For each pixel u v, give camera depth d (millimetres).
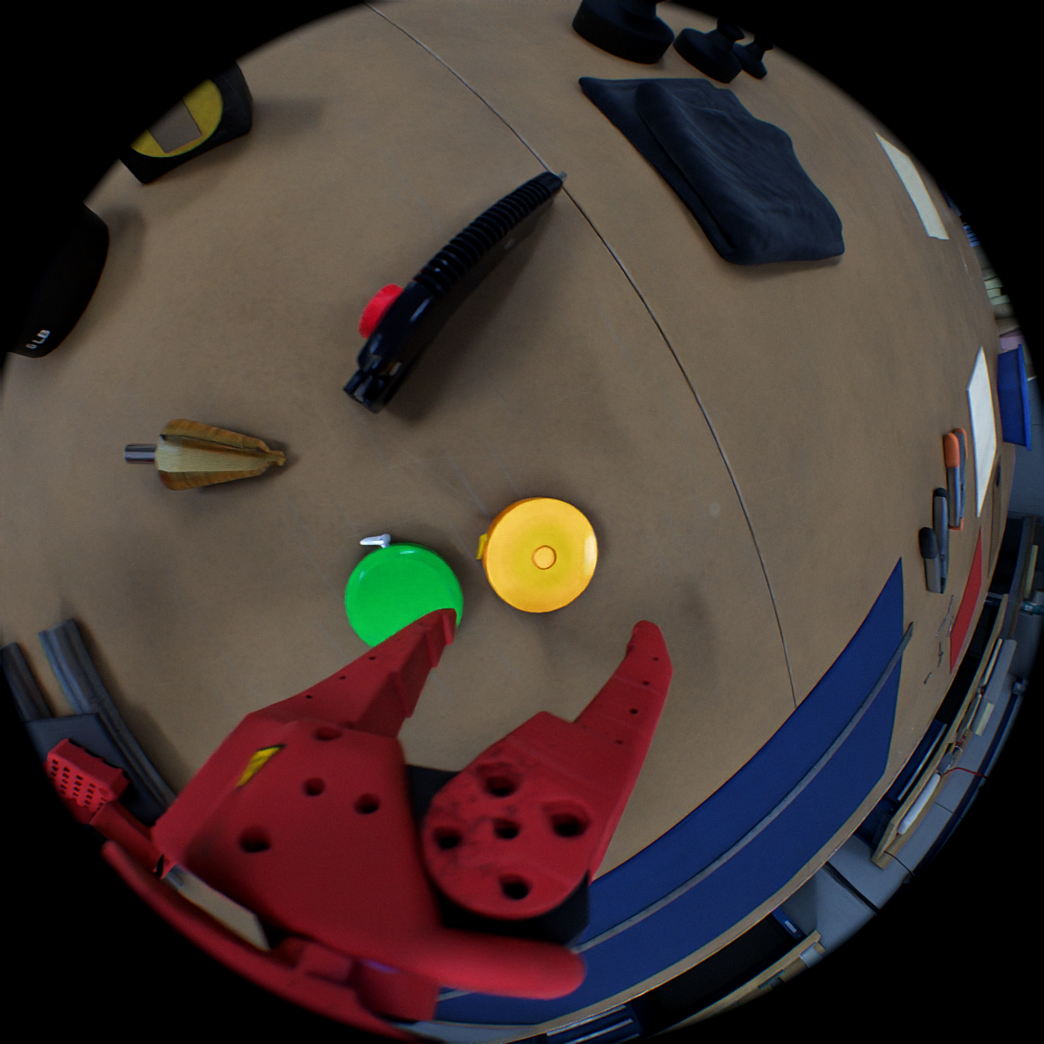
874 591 259
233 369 127
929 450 281
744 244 157
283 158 113
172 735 131
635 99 131
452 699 167
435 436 152
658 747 204
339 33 95
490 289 150
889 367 239
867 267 224
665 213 165
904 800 770
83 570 111
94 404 105
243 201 113
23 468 90
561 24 127
